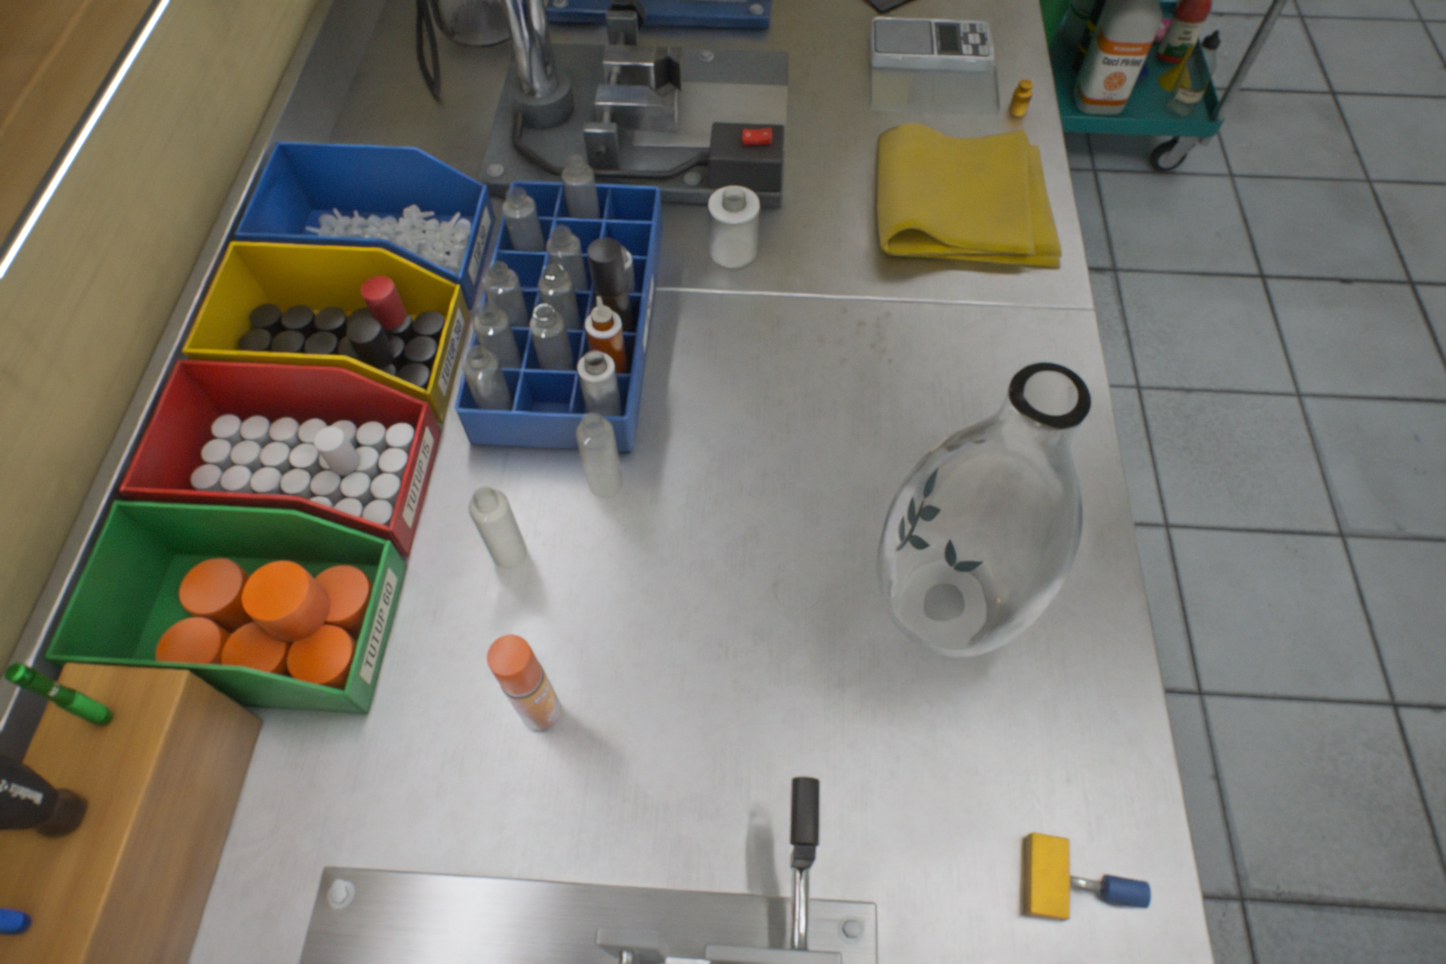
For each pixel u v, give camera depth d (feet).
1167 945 1.718
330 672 1.861
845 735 1.916
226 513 1.919
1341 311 6.109
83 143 1.895
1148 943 1.720
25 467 1.788
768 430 2.297
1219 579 5.140
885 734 1.917
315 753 1.900
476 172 2.765
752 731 1.921
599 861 1.794
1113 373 5.858
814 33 3.099
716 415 2.321
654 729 1.923
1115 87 6.247
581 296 2.351
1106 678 1.976
